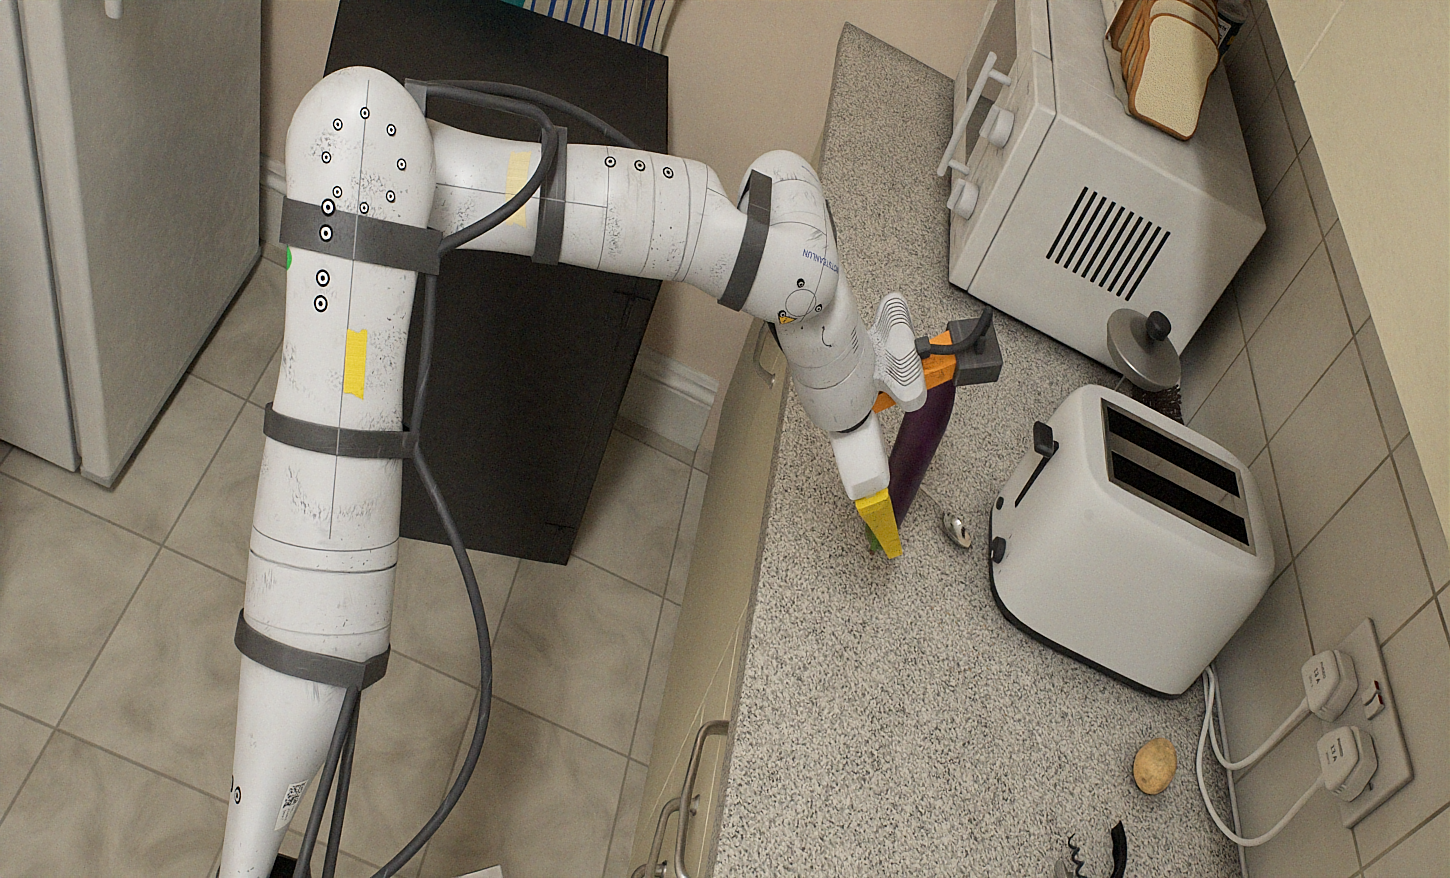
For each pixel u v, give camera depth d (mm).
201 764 1735
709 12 1906
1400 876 961
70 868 1593
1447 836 925
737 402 2075
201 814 1695
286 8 2058
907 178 1662
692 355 2346
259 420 2113
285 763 652
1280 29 958
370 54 1579
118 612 1818
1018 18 1553
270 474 649
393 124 642
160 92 1674
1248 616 1169
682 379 2374
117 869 1614
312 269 634
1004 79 1493
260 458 2069
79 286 1622
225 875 657
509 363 1738
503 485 1976
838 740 1066
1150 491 1170
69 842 1610
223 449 2052
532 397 1801
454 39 1653
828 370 871
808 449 1269
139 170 1677
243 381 2148
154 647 1808
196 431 2052
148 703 1756
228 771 1744
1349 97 826
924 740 1103
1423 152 724
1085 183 1403
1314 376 1281
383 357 656
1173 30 1412
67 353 1730
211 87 1840
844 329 854
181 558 1907
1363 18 837
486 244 747
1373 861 995
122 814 1656
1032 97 1378
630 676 2099
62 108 1443
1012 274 1499
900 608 1187
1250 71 1643
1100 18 1566
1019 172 1413
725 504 1809
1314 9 911
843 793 1036
